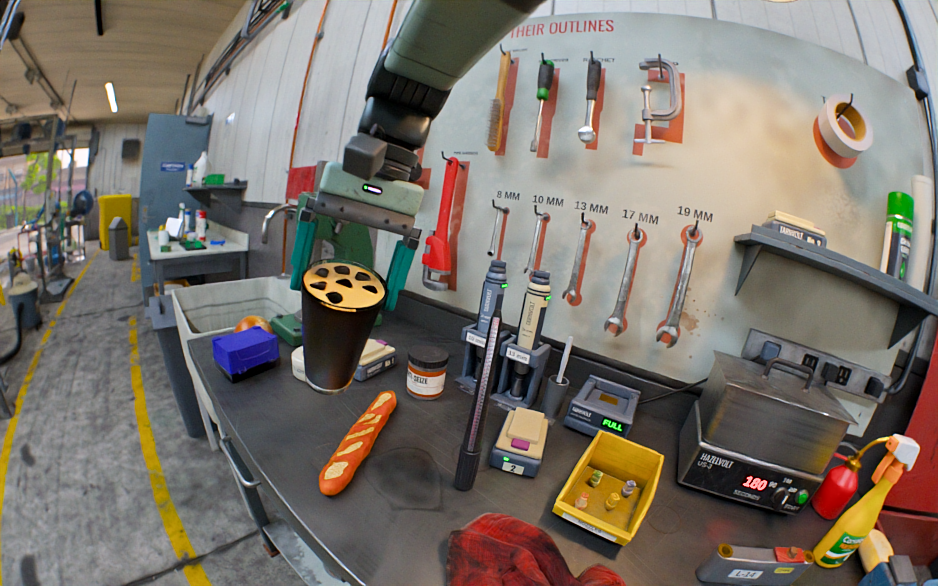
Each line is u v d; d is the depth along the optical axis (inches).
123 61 87.80
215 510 35.68
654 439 20.62
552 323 28.16
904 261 7.28
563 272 26.96
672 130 19.74
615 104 21.87
